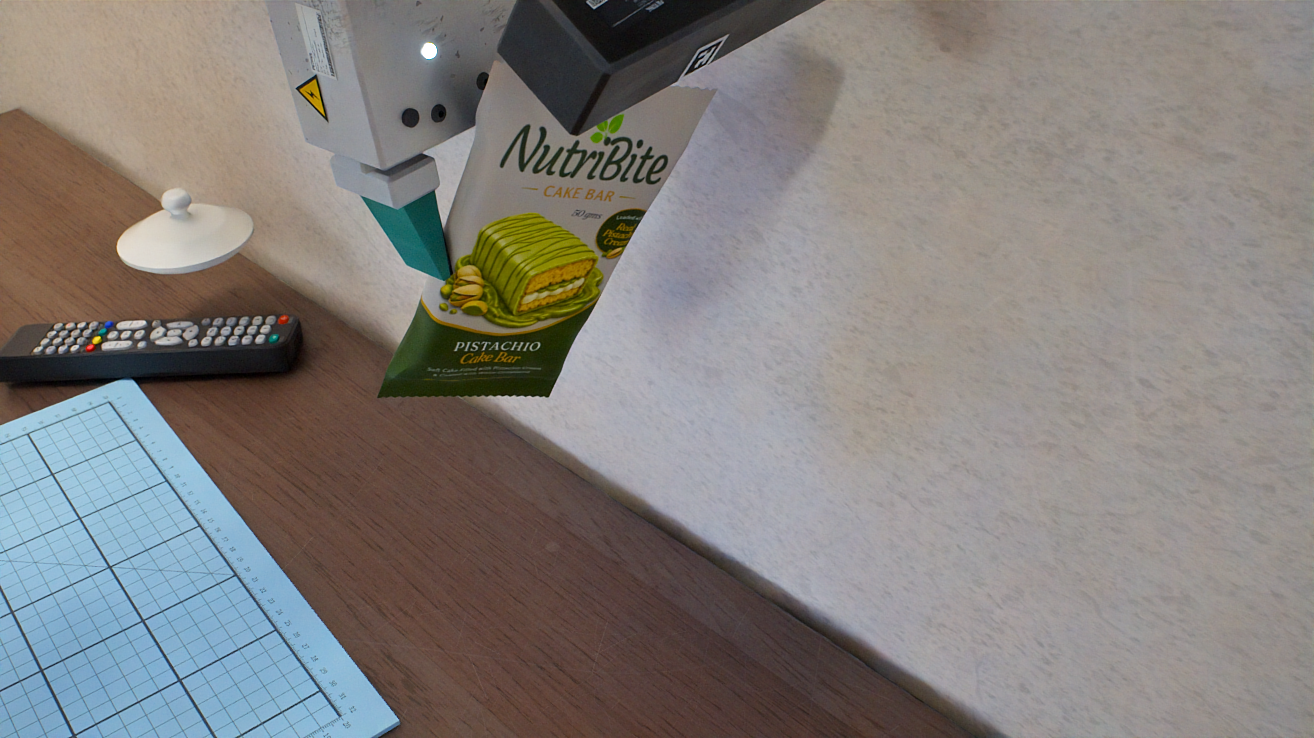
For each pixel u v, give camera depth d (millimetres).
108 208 985
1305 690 429
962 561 526
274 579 632
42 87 1128
